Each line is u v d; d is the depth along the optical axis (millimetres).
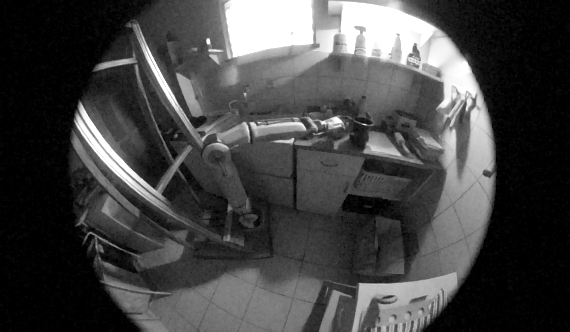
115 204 534
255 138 388
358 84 733
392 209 865
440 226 348
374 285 262
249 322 536
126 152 1558
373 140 626
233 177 443
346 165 663
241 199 531
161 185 365
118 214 535
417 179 614
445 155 385
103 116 891
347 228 1066
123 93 1156
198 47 760
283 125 417
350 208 1048
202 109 1316
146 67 267
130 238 644
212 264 890
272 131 405
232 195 487
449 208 317
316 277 788
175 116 468
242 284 774
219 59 845
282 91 962
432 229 401
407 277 435
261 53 762
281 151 727
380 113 814
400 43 342
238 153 857
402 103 677
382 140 623
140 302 303
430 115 486
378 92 711
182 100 1173
